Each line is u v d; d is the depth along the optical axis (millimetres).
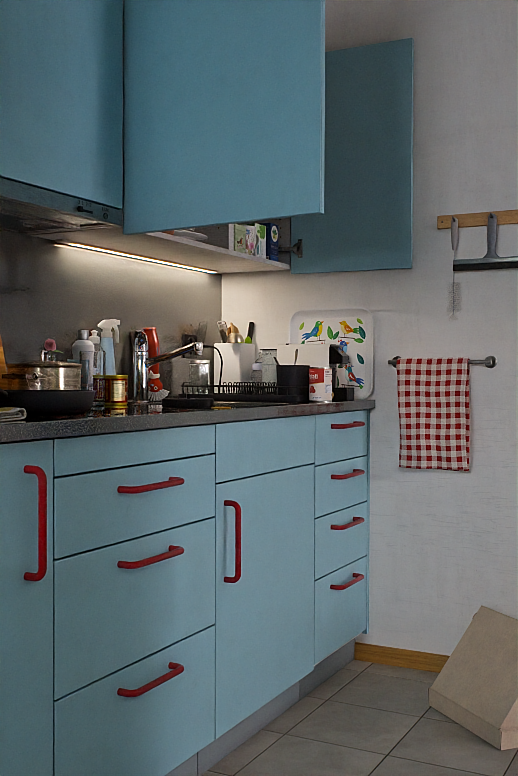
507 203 2952
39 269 2535
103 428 1789
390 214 3101
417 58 3085
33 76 2037
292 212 2068
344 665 3119
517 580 2951
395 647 3145
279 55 2083
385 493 3155
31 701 1640
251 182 2131
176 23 2254
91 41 2220
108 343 2724
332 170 3193
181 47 2246
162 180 2285
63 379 2173
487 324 2986
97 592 1810
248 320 3395
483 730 2503
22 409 1688
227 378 3296
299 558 2663
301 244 3247
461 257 3023
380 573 3167
